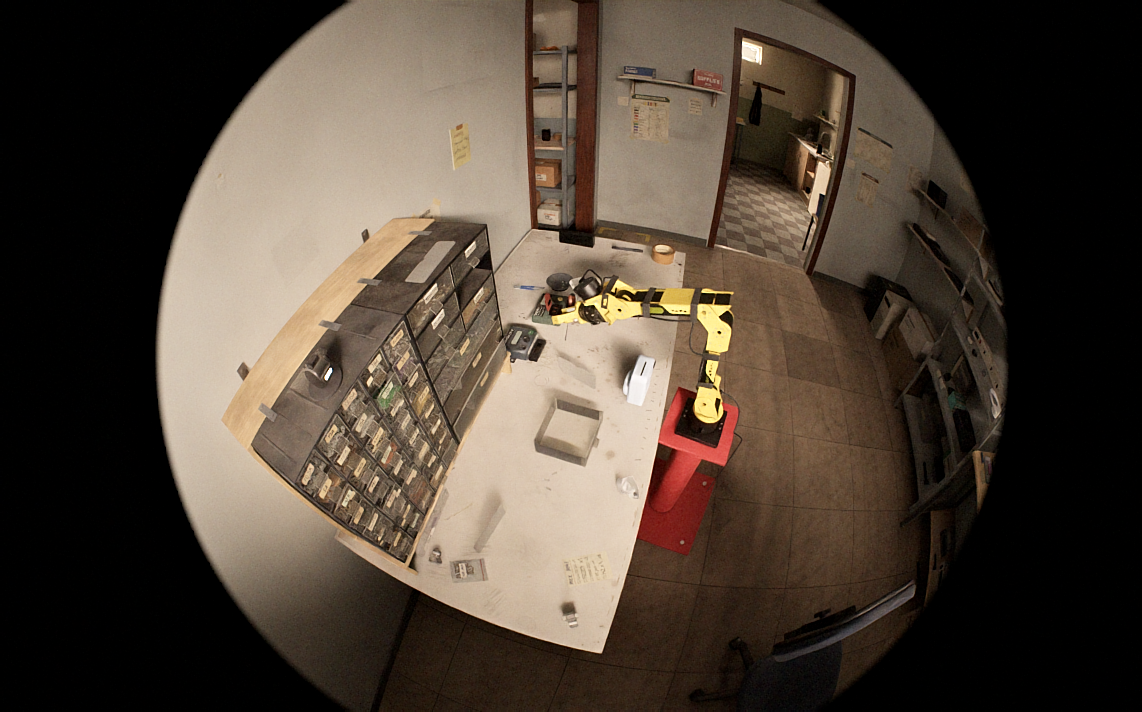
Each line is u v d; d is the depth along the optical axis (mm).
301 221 544
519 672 1041
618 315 939
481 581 727
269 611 406
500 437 1008
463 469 935
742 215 3752
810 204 3991
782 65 3774
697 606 1258
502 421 1044
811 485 1622
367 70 510
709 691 928
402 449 636
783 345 2338
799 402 2005
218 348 385
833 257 2765
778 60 3729
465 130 1022
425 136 849
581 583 736
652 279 1510
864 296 2851
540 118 2688
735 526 1517
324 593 671
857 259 2660
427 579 712
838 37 1190
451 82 837
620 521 849
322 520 721
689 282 2778
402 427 630
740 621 1174
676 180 2820
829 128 3939
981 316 1115
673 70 2094
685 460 1210
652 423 1046
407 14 487
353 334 546
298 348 523
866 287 2804
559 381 1146
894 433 1782
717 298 822
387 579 1030
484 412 1063
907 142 1566
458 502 868
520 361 1198
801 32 1363
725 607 1237
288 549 564
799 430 1868
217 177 264
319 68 368
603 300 923
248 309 457
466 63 852
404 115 725
